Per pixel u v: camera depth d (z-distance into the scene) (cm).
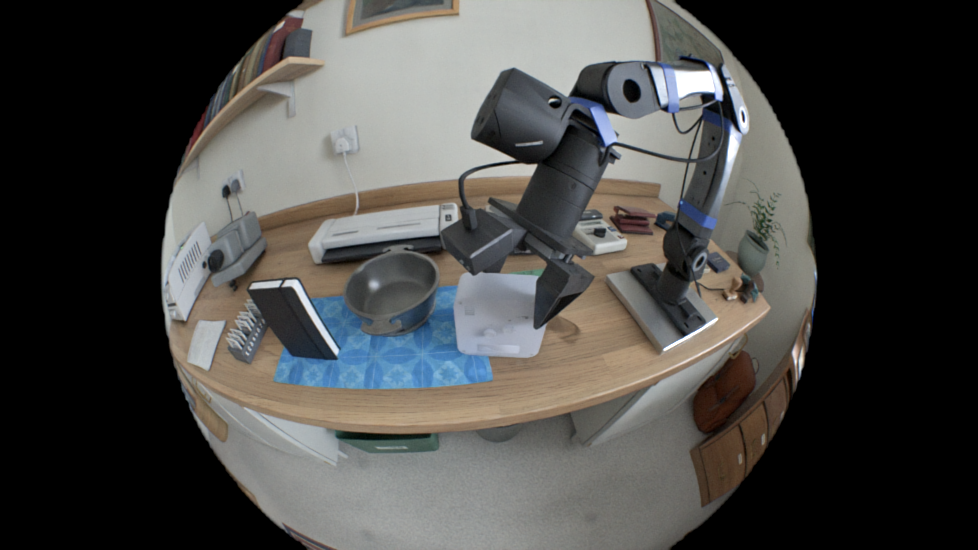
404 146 69.7
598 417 66.4
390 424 27.2
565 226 23.0
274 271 51.9
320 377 31.1
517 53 55.8
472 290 29.8
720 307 40.7
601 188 85.6
